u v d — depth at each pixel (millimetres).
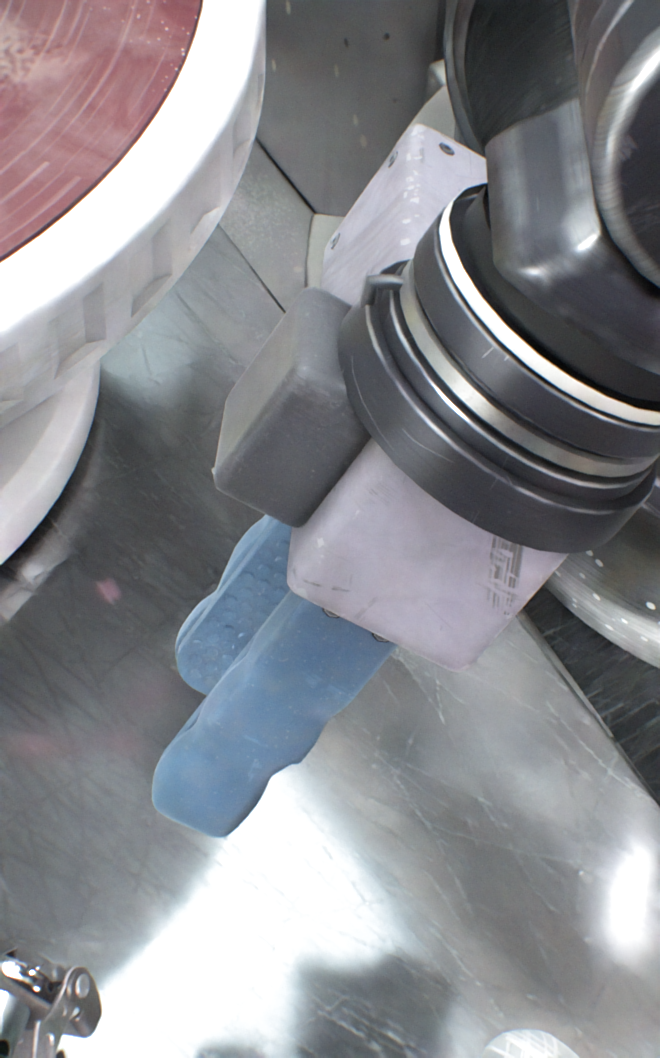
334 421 453
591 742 688
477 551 456
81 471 747
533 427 435
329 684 497
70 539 729
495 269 430
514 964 640
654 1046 626
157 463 750
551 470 439
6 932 641
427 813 670
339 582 463
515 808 672
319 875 656
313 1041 624
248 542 544
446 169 531
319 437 456
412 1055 622
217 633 555
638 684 1078
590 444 435
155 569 723
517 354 427
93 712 688
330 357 454
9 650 701
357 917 648
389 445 443
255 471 462
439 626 468
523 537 446
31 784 671
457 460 437
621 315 417
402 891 654
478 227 436
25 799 668
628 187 395
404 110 1071
